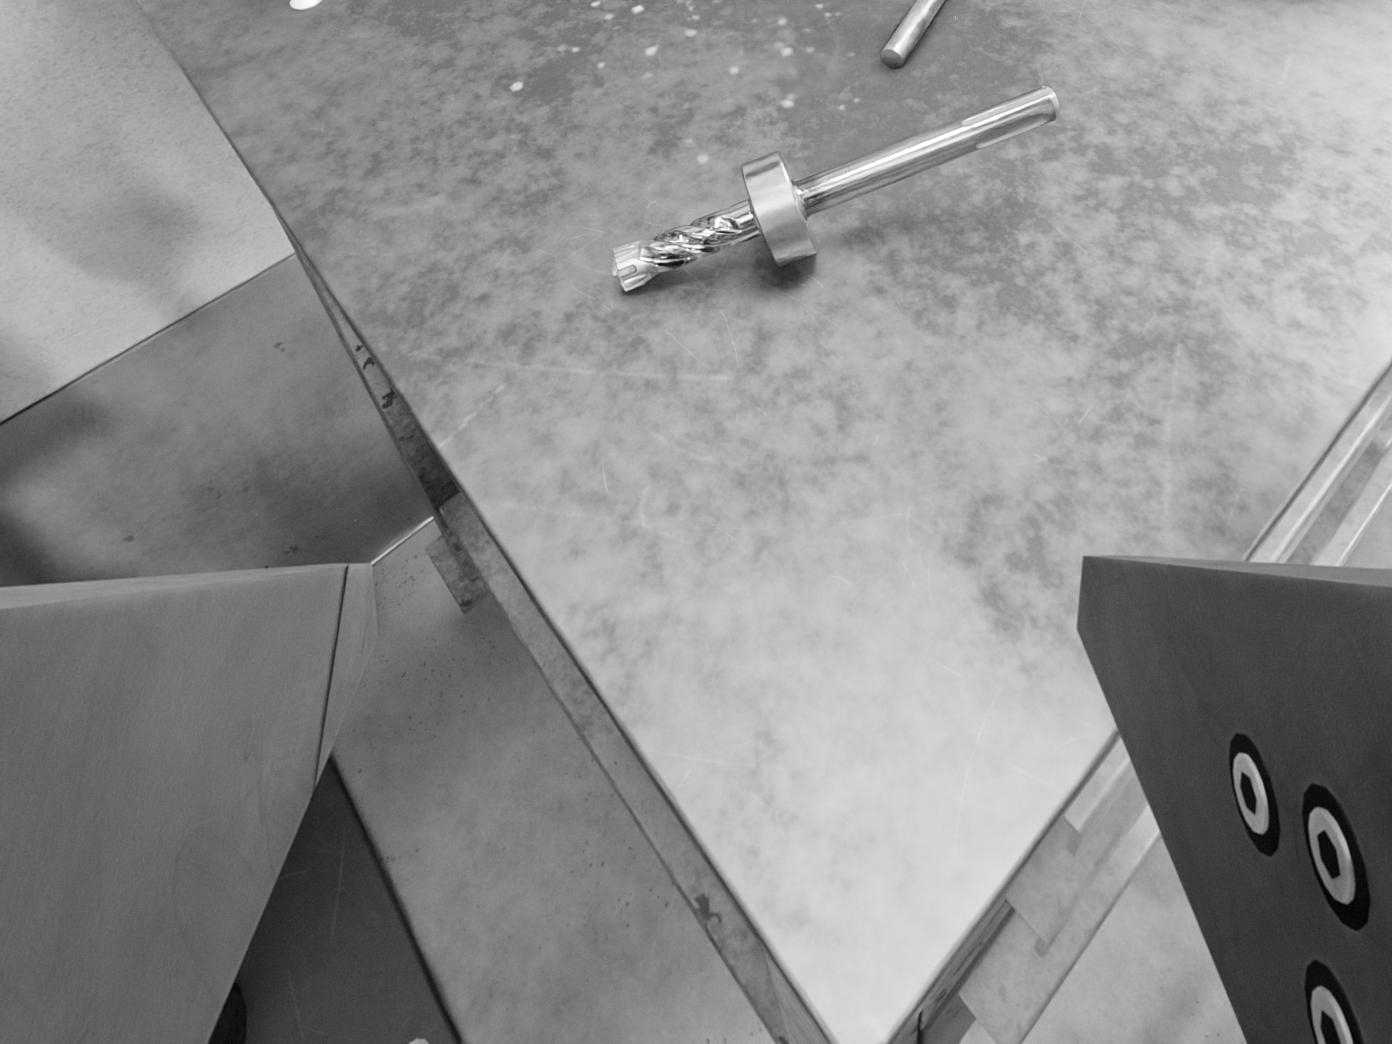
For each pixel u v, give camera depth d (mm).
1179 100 329
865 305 276
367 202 320
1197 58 344
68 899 70
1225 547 220
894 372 259
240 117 357
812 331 271
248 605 96
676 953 857
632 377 264
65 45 704
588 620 218
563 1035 823
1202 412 245
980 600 215
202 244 834
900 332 268
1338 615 76
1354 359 252
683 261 283
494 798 952
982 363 259
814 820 188
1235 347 258
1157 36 354
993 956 573
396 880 910
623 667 210
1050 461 238
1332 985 77
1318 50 342
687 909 879
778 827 187
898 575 221
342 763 984
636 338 273
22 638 66
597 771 963
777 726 200
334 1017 833
